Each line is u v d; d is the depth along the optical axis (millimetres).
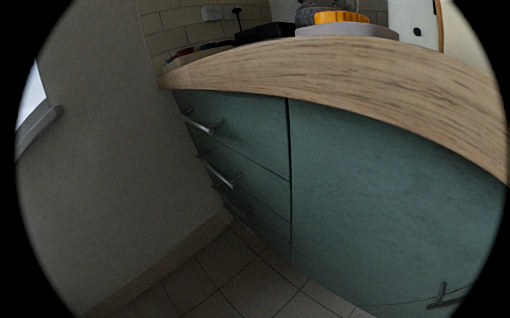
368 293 241
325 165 160
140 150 436
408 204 100
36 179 134
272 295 583
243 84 122
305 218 259
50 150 177
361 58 52
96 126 295
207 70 148
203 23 392
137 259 522
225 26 450
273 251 778
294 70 82
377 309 253
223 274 695
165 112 458
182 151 562
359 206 151
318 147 154
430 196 79
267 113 182
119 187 408
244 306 548
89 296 273
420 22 82
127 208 448
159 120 453
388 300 190
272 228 444
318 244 281
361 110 67
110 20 186
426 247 92
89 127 277
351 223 175
